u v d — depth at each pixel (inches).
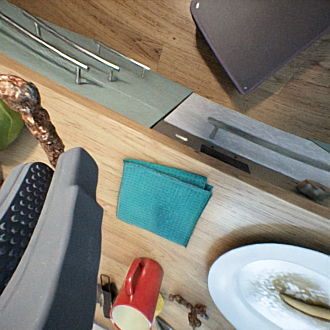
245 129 27.13
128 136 12.30
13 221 3.68
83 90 16.29
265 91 40.23
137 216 14.87
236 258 13.83
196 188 12.33
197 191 12.42
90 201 3.79
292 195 12.57
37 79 12.74
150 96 23.11
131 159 12.69
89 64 24.06
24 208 3.93
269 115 41.95
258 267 14.21
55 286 2.51
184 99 30.35
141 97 21.29
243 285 15.41
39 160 15.23
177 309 19.55
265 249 12.71
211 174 12.02
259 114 42.30
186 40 39.75
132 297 14.44
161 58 42.23
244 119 33.27
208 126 21.73
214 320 18.55
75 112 12.50
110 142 12.86
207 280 16.63
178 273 17.25
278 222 12.37
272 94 40.20
